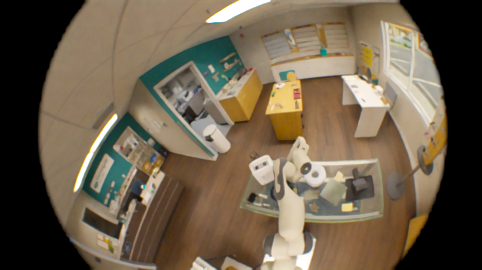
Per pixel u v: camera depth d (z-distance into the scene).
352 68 2.305
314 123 2.214
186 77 4.873
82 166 0.708
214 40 2.788
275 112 1.839
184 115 4.647
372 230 0.451
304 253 0.238
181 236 1.588
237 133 3.129
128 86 1.193
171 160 3.759
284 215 0.359
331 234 0.822
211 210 1.874
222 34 2.662
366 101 1.065
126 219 1.048
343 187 0.523
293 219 0.325
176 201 2.203
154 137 3.706
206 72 2.601
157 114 2.021
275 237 0.335
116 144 2.319
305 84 3.330
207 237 1.474
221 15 1.057
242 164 2.364
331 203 0.506
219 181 2.299
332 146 1.692
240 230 1.426
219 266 0.995
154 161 3.647
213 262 1.069
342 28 1.653
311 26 2.143
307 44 2.736
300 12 1.973
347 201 0.499
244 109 2.970
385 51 0.709
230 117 3.305
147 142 3.607
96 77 0.311
